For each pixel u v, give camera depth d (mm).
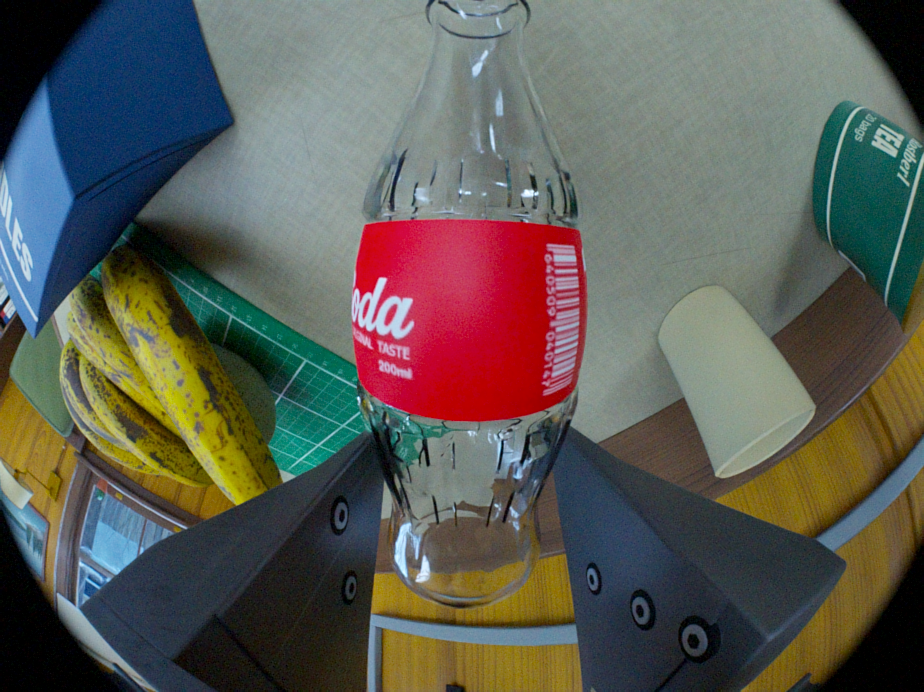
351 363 170
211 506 1205
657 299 146
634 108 85
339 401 192
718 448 103
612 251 127
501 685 170
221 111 70
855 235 67
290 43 64
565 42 70
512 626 212
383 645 284
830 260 119
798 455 128
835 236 86
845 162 56
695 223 115
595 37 68
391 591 340
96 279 97
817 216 95
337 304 143
